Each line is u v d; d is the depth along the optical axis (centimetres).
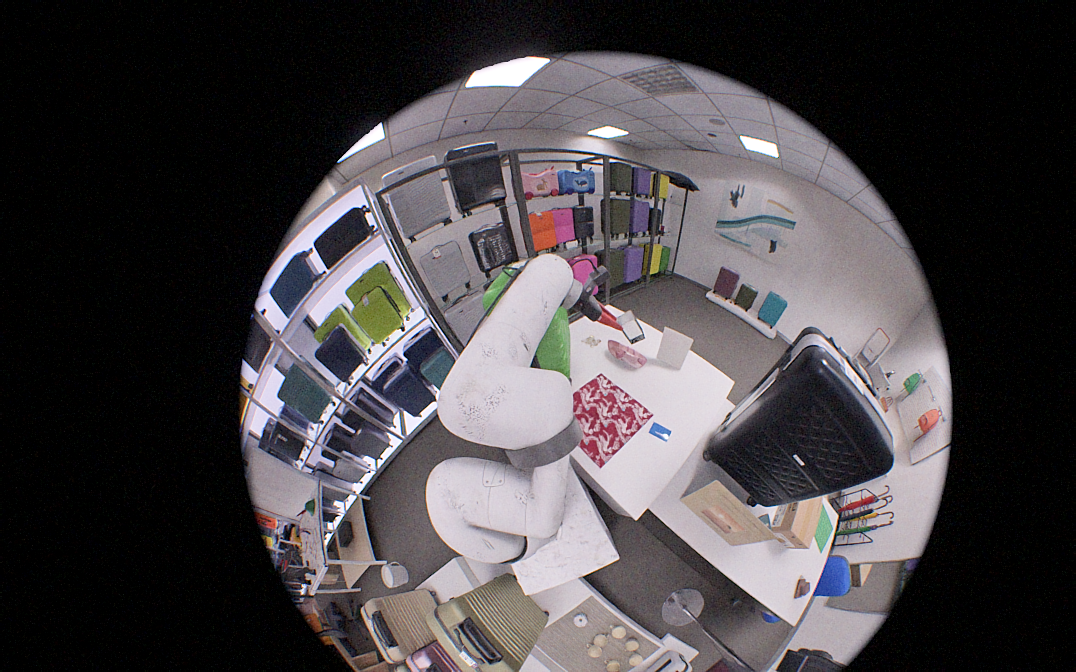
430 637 38.0
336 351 59.9
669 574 114.9
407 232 62.3
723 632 73.8
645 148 151.2
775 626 58.1
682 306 303.6
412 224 60.6
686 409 81.4
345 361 71.6
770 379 41.0
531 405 14.4
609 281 260.7
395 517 128.0
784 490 42.0
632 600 105.5
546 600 94.8
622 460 71.1
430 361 154.1
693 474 74.1
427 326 159.4
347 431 117.8
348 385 82.4
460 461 18.2
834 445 22.3
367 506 126.0
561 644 73.8
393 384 127.4
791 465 36.6
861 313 92.8
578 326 113.8
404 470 159.4
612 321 46.1
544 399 14.8
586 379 91.3
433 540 123.4
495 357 16.4
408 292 123.1
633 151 161.4
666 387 87.8
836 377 18.3
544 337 58.2
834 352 21.1
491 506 16.0
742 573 48.5
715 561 53.9
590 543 59.4
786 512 52.1
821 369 20.5
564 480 18.2
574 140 111.3
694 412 80.5
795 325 233.8
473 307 161.9
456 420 13.8
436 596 76.0
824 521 48.4
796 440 32.4
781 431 35.7
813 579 33.4
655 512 67.4
